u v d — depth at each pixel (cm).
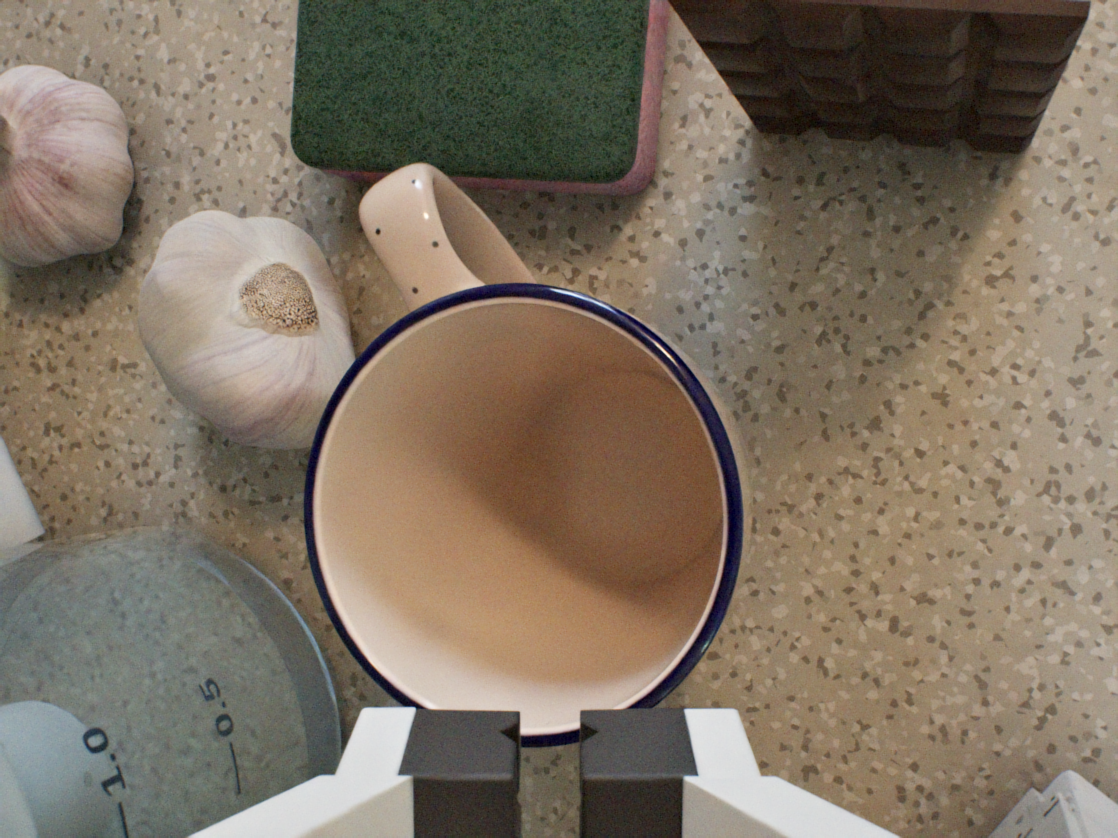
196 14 38.5
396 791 10.1
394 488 28.5
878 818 34.0
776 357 34.1
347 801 9.7
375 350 25.0
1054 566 32.5
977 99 27.1
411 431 28.6
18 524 35.1
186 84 38.7
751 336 34.3
